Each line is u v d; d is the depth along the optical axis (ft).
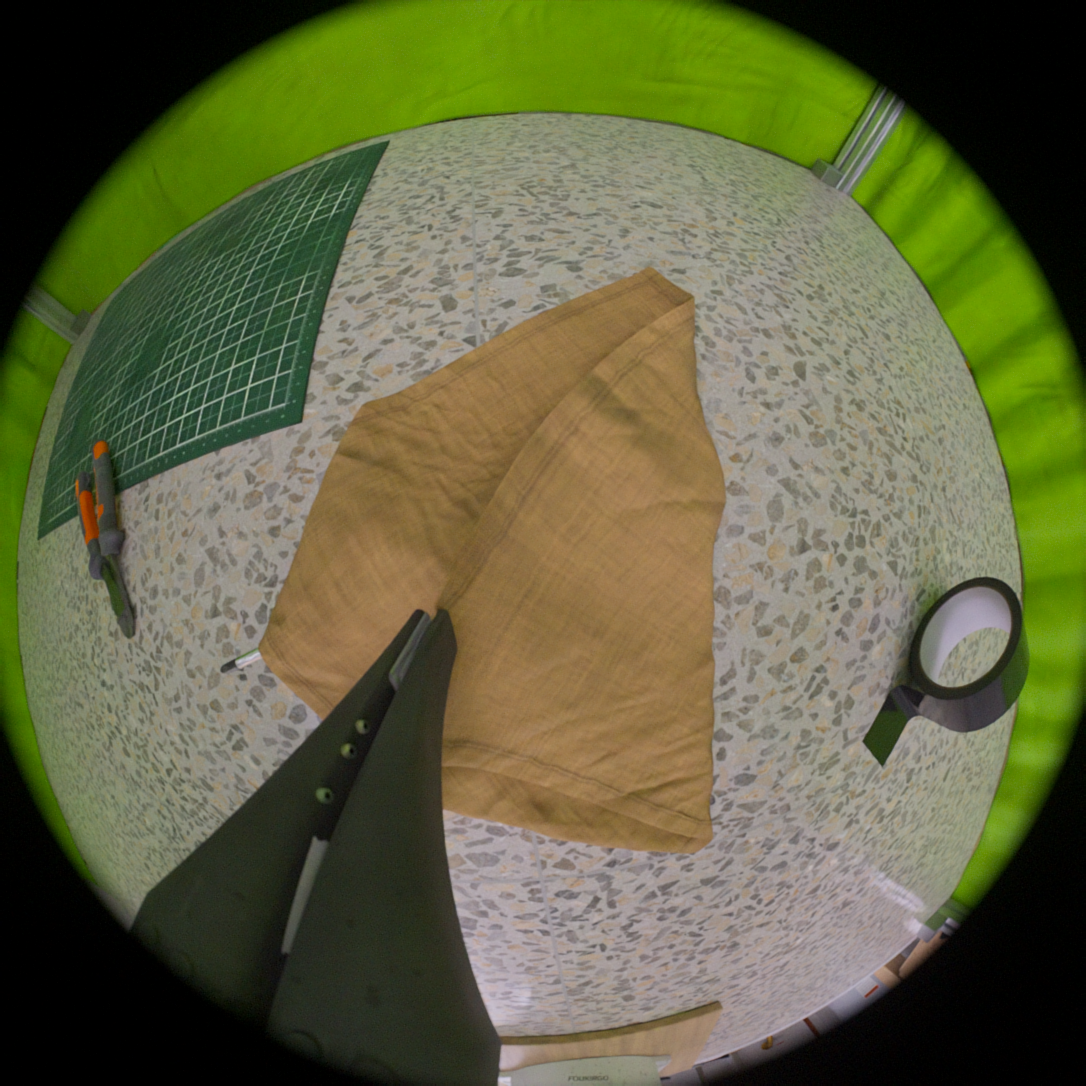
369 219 0.693
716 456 0.495
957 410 0.653
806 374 0.626
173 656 0.510
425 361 0.608
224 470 0.574
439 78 0.601
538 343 0.611
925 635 0.506
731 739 0.513
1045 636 0.381
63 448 0.585
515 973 0.411
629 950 0.427
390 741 0.173
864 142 0.482
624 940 0.434
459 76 0.613
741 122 0.757
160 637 0.514
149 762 0.455
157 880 0.351
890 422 0.619
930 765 0.477
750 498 0.577
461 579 0.348
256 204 0.750
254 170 0.727
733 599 0.550
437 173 0.735
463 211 0.690
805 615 0.546
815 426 0.605
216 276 0.671
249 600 0.536
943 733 0.491
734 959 0.401
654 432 0.491
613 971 0.412
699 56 0.432
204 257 0.702
